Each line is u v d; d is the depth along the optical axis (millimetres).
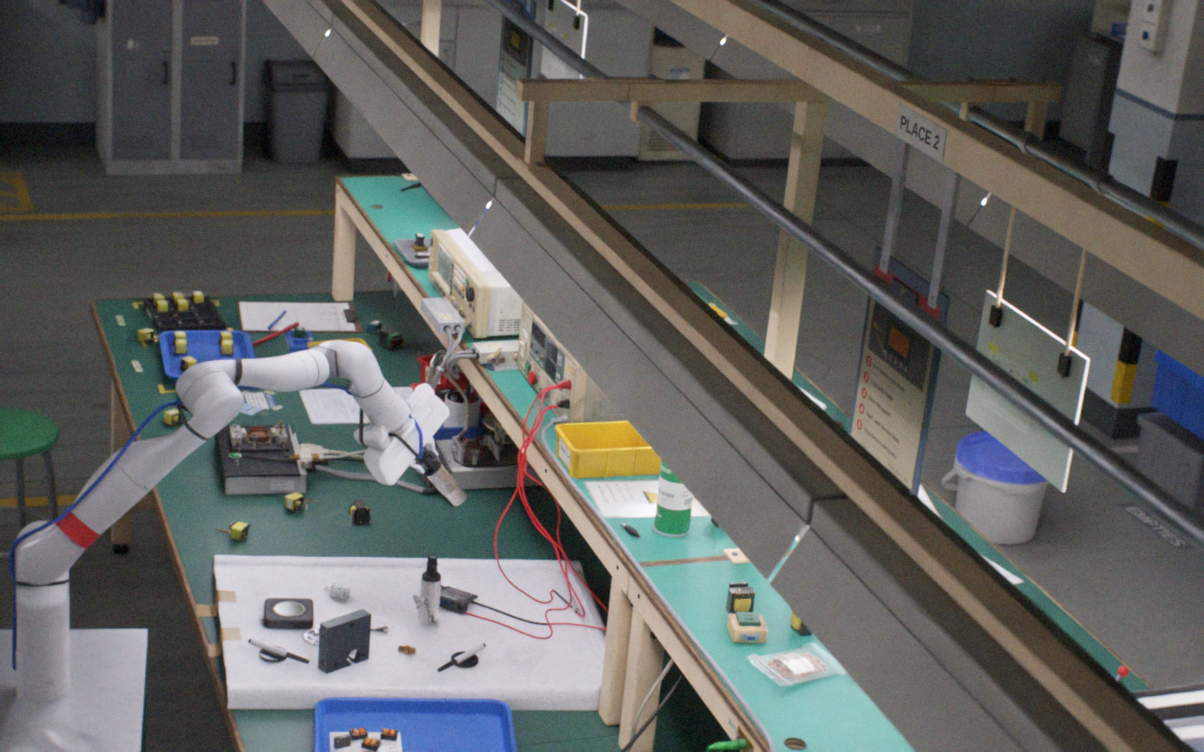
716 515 2386
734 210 9570
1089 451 2124
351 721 3719
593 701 3831
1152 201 3030
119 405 5673
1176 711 2703
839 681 3314
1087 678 1862
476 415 4921
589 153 9874
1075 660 1891
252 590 4085
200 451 4756
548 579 4239
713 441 2461
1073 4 11070
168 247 8366
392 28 4116
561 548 4122
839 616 2127
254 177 9381
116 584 5678
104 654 3940
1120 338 7250
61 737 3659
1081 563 6352
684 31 4809
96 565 5771
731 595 3479
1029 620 1958
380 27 4114
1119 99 7195
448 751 3655
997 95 3503
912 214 9770
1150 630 5973
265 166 9560
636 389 2659
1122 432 7336
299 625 3950
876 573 2092
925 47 10869
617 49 9720
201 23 9096
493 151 3412
